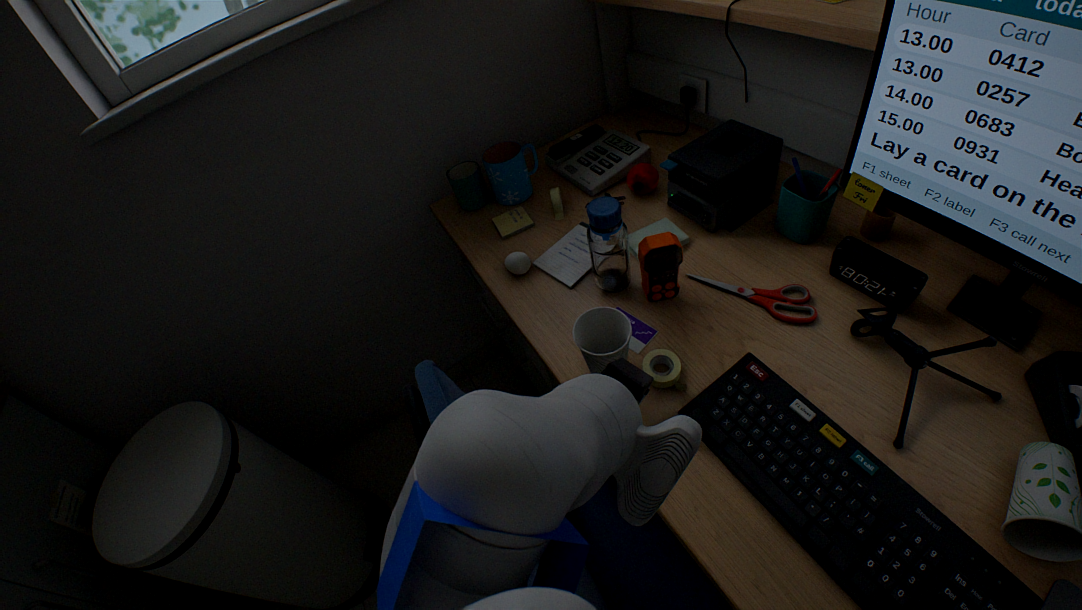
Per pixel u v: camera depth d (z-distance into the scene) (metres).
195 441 0.747
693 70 0.945
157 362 0.931
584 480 0.169
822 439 0.460
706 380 0.575
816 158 0.766
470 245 0.920
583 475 0.168
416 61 0.902
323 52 0.798
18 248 0.659
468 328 1.436
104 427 0.930
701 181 0.729
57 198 0.664
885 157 0.512
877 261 0.568
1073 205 0.336
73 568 0.636
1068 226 0.347
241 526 0.730
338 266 1.067
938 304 0.551
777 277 0.668
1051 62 0.304
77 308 0.773
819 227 0.681
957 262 0.589
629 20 1.065
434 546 0.146
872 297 0.590
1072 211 0.338
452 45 0.922
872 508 0.389
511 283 0.807
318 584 0.927
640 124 1.125
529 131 1.147
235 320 0.991
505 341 1.464
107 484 0.710
